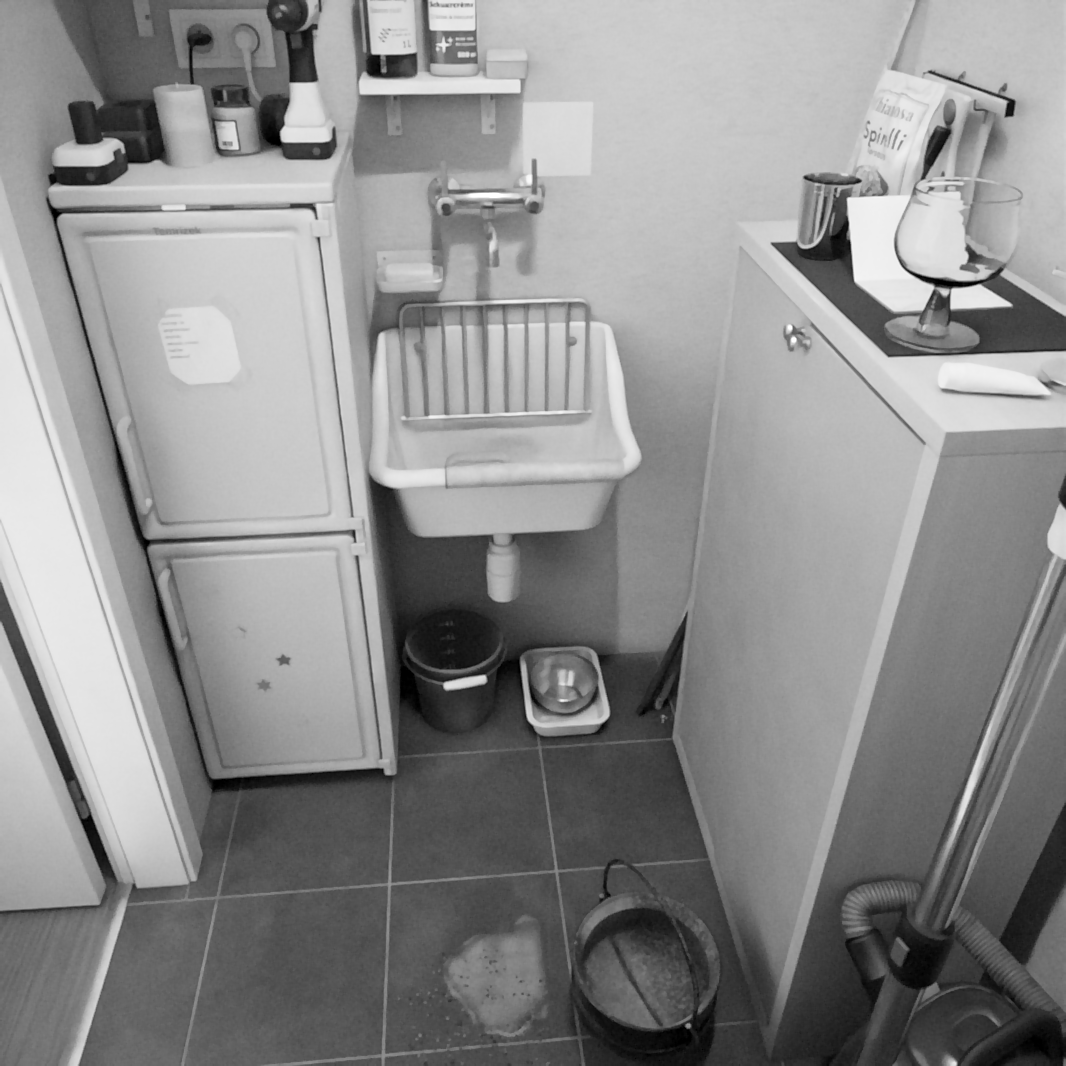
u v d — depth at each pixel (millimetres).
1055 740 1114
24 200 1195
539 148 1626
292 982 1587
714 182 1686
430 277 1659
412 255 1703
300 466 1514
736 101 1614
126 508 1512
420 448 1907
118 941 1649
